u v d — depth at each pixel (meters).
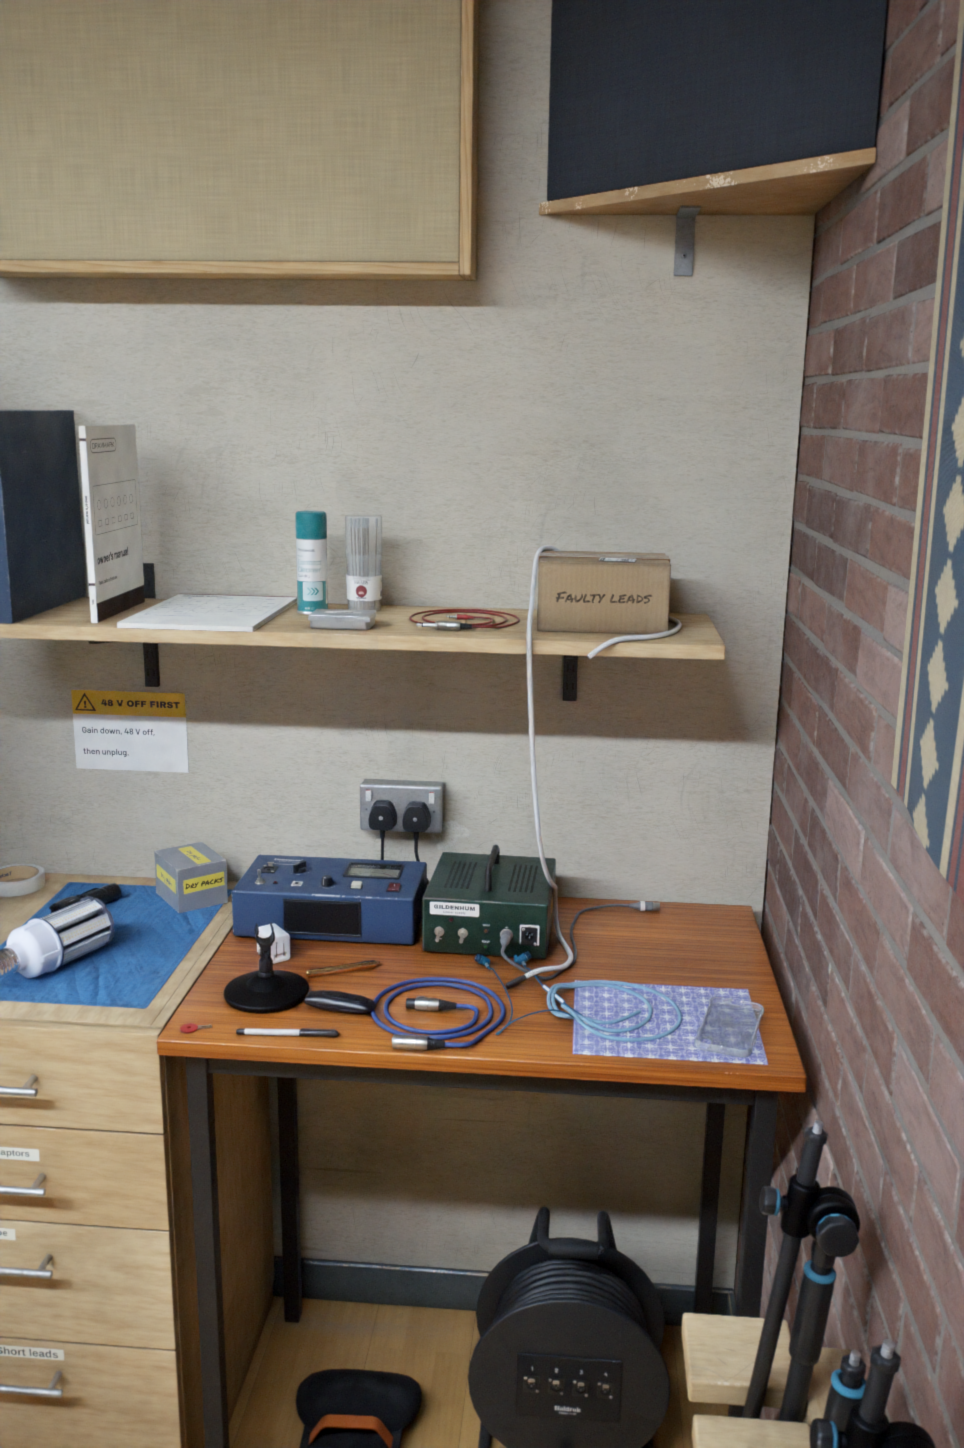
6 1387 1.839
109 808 2.268
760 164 1.637
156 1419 1.880
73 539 2.101
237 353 2.047
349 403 2.051
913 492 1.290
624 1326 1.966
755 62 1.620
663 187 1.755
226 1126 2.075
